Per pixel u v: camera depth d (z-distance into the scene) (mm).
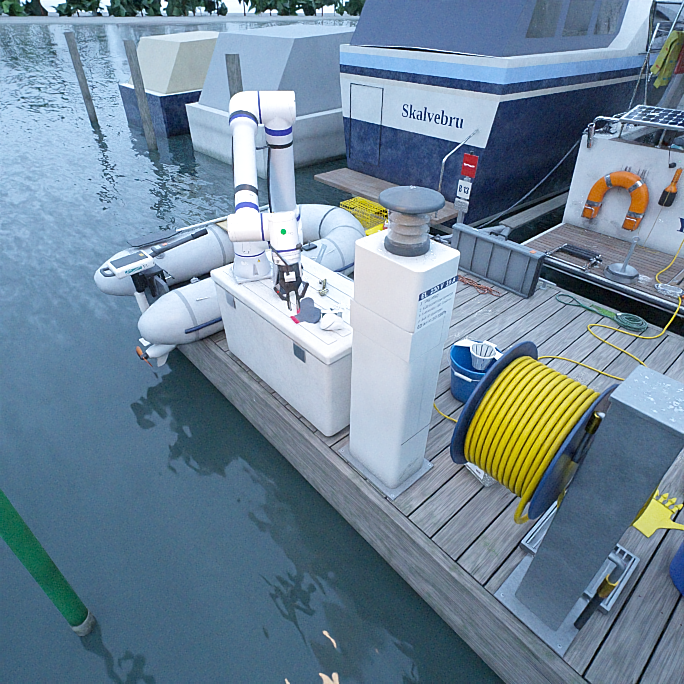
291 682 1800
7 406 3018
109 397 3096
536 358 1495
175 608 2017
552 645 1506
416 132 5026
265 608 2020
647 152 3805
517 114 4510
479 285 3464
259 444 2777
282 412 2375
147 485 2532
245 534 2303
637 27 5256
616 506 1157
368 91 5304
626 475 1101
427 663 1857
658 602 1629
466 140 4405
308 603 2039
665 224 3910
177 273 3287
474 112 4431
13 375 3270
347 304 2177
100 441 2784
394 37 4890
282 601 2045
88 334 3686
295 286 1617
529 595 1563
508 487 1325
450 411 2391
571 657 1488
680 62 4084
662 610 1607
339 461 2122
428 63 4593
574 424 1155
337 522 2361
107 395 3112
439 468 2094
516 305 3255
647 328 3041
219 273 2423
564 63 4561
